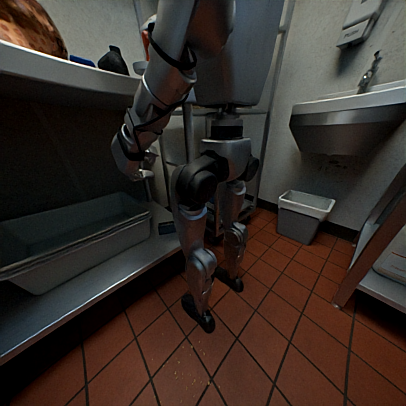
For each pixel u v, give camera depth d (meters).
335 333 0.692
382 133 0.712
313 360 0.620
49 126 0.817
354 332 0.700
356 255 0.798
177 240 0.816
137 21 0.880
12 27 0.350
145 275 0.928
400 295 0.638
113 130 0.988
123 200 0.974
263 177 1.491
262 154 1.098
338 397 0.559
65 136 0.862
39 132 0.806
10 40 0.357
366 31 0.834
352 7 0.826
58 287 0.607
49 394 0.579
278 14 0.333
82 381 0.590
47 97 0.544
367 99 0.678
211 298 0.803
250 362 0.606
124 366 0.608
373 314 0.764
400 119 0.646
